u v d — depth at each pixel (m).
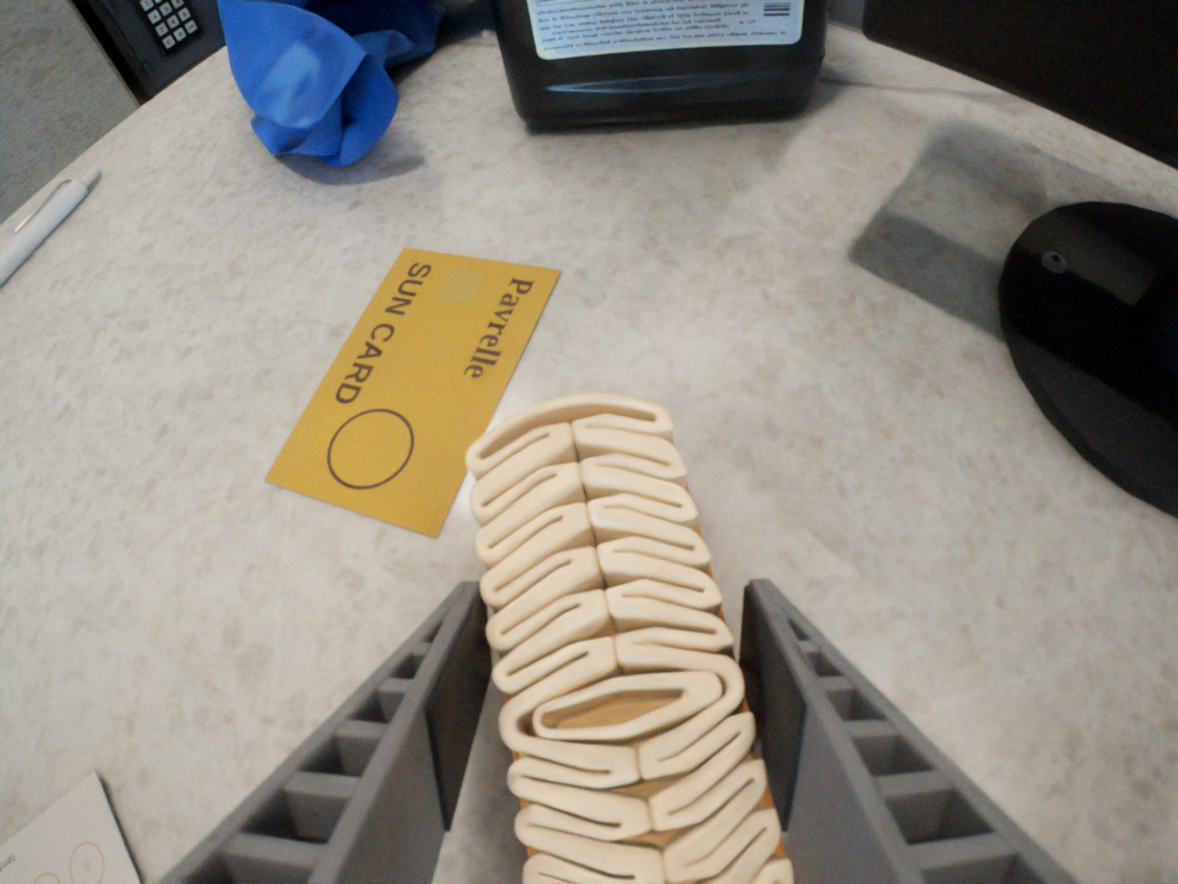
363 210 0.218
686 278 0.184
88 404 0.194
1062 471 0.142
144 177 0.258
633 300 0.182
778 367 0.166
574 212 0.203
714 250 0.188
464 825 0.123
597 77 0.202
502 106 0.238
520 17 0.184
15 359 0.213
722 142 0.212
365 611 0.148
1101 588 0.128
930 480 0.146
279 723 0.137
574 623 0.114
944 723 0.121
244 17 0.186
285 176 0.237
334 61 0.197
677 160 0.210
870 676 0.128
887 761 0.075
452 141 0.231
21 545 0.170
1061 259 0.163
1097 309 0.156
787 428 0.157
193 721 0.139
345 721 0.079
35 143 0.959
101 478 0.178
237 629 0.150
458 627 0.106
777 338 0.170
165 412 0.186
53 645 0.153
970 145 0.200
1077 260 0.164
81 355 0.206
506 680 0.111
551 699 0.110
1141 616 0.123
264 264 0.212
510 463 0.131
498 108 0.238
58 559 0.166
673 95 0.205
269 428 0.178
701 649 0.110
